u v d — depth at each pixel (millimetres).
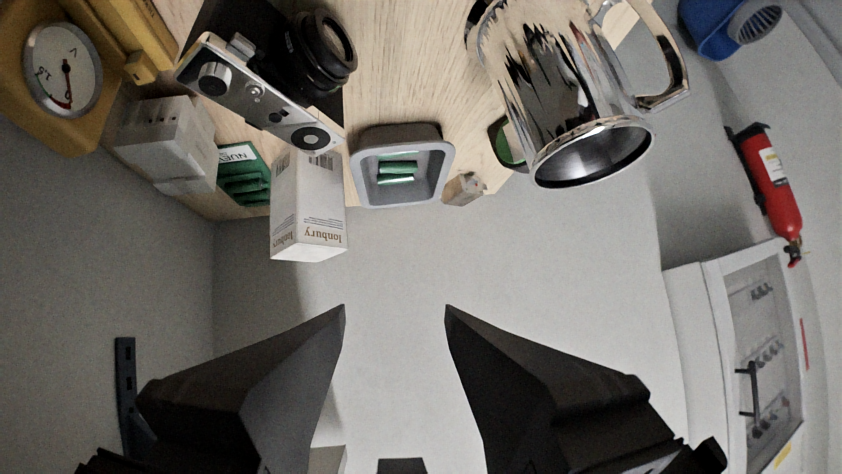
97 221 212
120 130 156
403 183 401
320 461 317
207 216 420
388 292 469
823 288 578
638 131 147
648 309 510
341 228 297
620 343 483
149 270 288
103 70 123
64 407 139
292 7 152
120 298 234
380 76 225
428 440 406
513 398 68
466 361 100
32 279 135
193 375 52
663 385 465
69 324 165
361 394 417
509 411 69
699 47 809
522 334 471
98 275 208
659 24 108
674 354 487
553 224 540
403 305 466
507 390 71
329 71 149
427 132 282
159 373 273
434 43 199
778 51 623
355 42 189
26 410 104
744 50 770
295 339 80
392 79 231
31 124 86
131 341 234
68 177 176
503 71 164
